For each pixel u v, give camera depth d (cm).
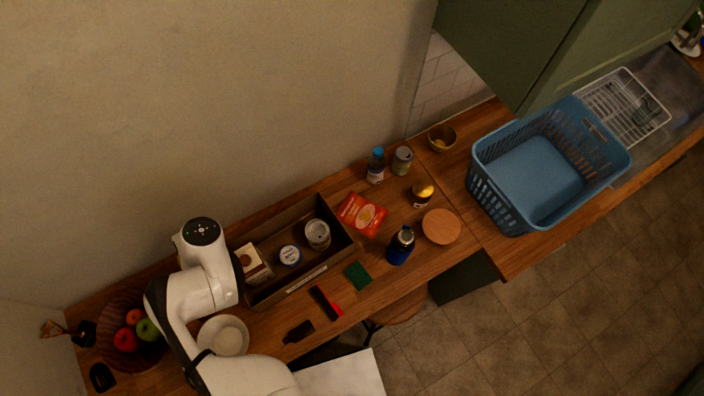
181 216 100.1
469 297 199.5
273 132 89.8
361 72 87.7
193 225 66.4
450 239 111.3
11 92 46.4
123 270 107.8
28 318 90.9
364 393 115.3
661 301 197.3
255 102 77.5
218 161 88.1
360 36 76.9
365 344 186.6
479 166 105.4
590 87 136.0
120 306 104.4
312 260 114.7
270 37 65.1
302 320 108.1
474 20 72.1
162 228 100.0
